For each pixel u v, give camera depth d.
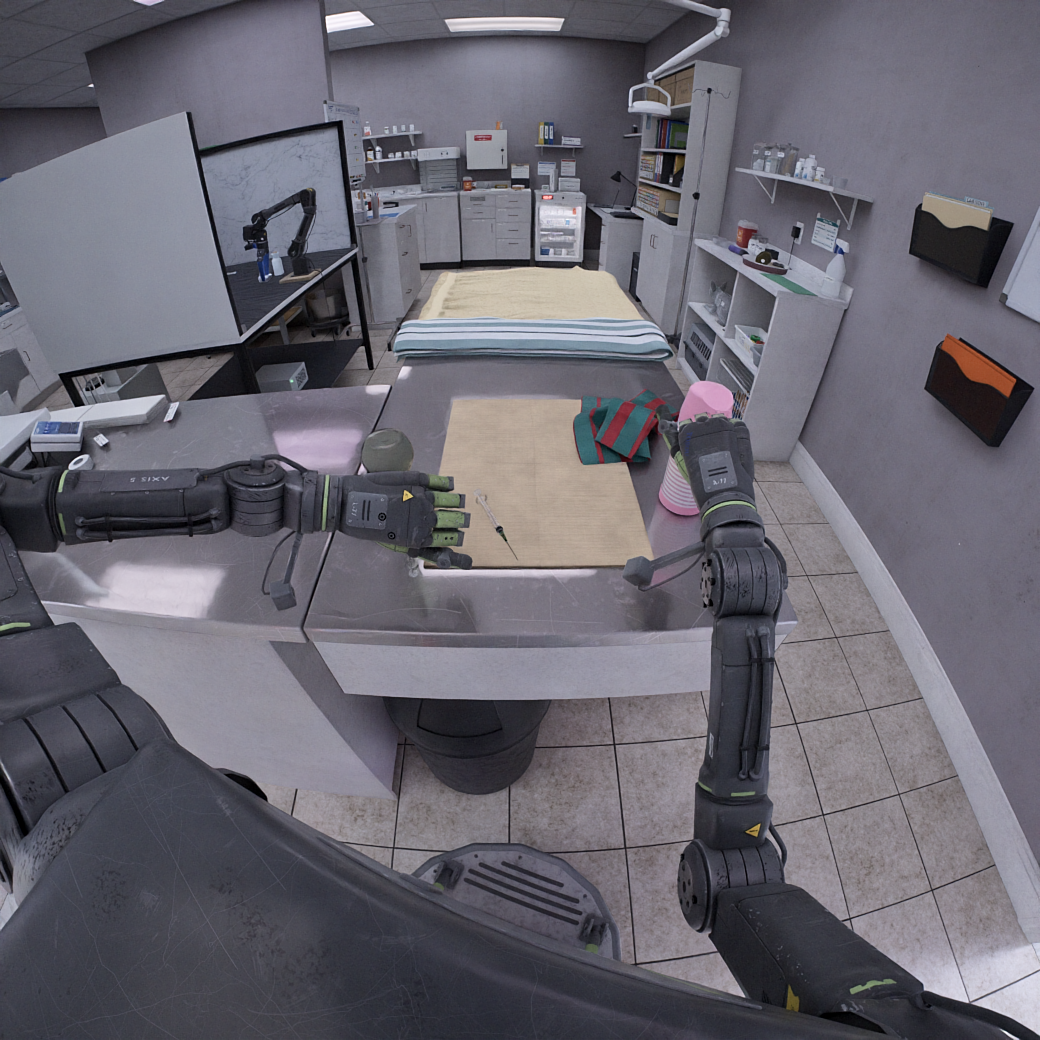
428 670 0.581
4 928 0.069
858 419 1.723
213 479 0.400
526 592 0.562
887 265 1.402
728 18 1.397
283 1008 0.071
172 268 1.243
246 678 0.651
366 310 3.537
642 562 0.455
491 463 0.743
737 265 2.007
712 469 0.455
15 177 0.927
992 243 0.912
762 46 1.820
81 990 0.064
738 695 0.364
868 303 1.559
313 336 3.594
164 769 0.113
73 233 1.100
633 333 1.055
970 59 0.779
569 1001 0.076
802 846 0.995
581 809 1.141
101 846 0.092
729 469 0.447
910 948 0.730
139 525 0.356
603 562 0.591
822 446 2.011
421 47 3.721
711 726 0.393
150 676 0.686
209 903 0.087
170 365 3.461
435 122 4.345
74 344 1.391
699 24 2.455
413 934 0.088
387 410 0.878
